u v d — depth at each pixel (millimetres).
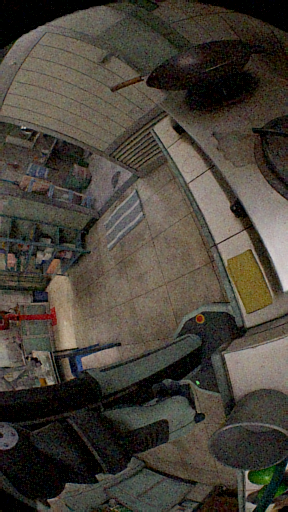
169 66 245
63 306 2733
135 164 1434
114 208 1840
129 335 1507
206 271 1075
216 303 855
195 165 419
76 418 80
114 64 405
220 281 1006
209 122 284
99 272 1921
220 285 1004
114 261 1736
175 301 1212
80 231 2111
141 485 732
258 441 105
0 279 2772
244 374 165
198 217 406
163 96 698
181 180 447
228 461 88
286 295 262
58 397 266
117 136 1017
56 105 587
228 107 248
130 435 85
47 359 993
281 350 142
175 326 1192
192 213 1173
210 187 388
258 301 291
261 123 205
